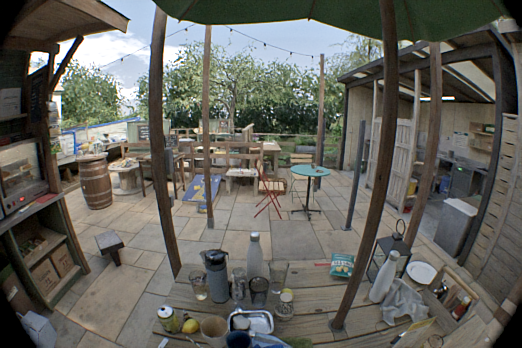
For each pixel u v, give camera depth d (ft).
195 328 1.758
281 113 33.790
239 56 65.418
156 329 1.709
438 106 3.452
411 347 1.322
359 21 3.235
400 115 17.661
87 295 3.707
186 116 31.604
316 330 1.881
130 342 2.865
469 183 8.964
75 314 2.886
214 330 1.780
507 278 2.309
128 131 13.110
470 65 5.727
